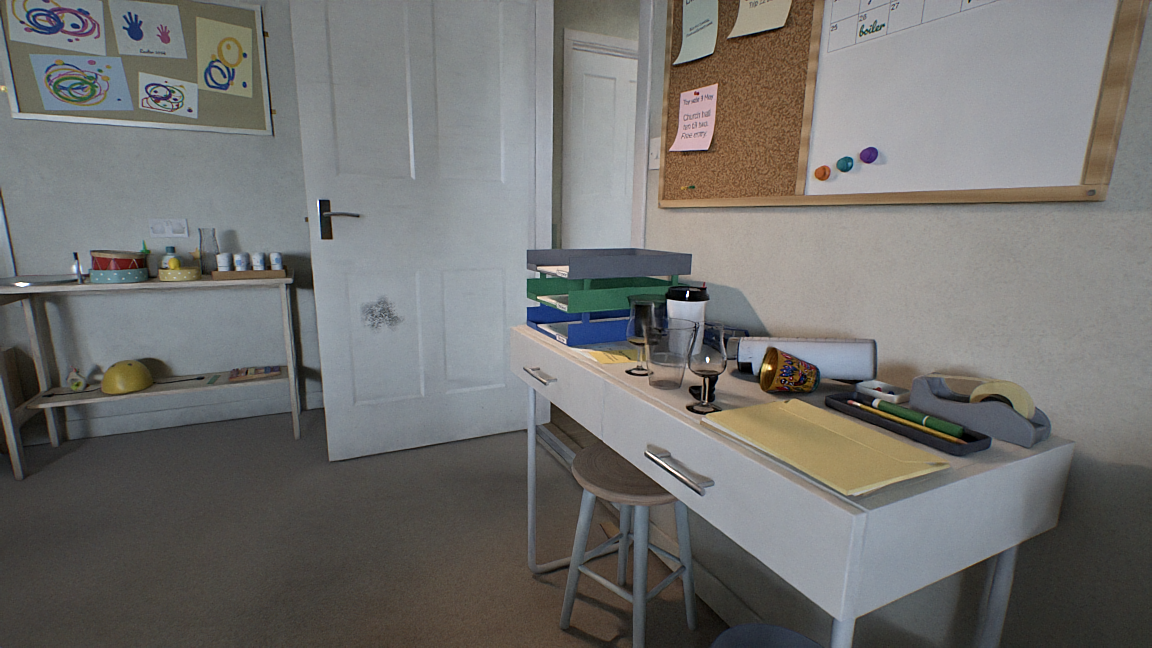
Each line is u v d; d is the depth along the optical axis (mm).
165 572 1540
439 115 2144
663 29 1434
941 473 609
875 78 909
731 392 884
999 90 751
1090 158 666
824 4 983
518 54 2226
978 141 779
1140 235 645
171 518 1812
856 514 525
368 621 1365
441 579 1526
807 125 1030
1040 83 709
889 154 898
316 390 2847
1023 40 722
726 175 1245
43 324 2311
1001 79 748
